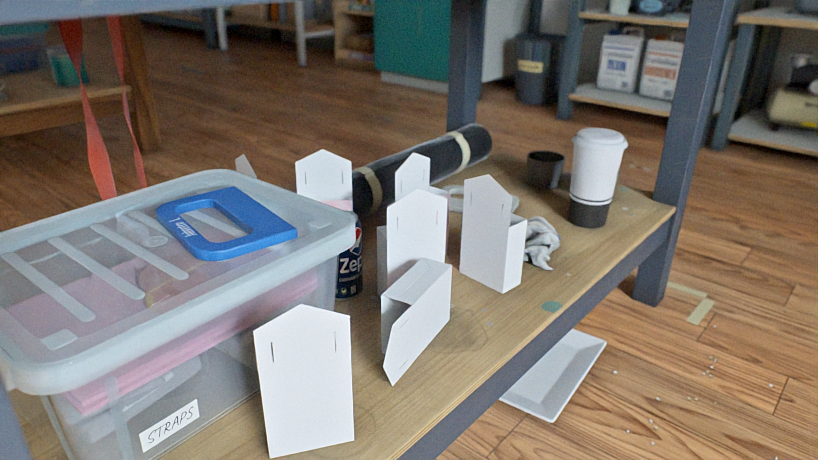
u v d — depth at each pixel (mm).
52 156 2122
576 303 906
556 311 838
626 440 939
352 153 2196
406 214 786
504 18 3006
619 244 1029
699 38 1053
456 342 770
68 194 1808
